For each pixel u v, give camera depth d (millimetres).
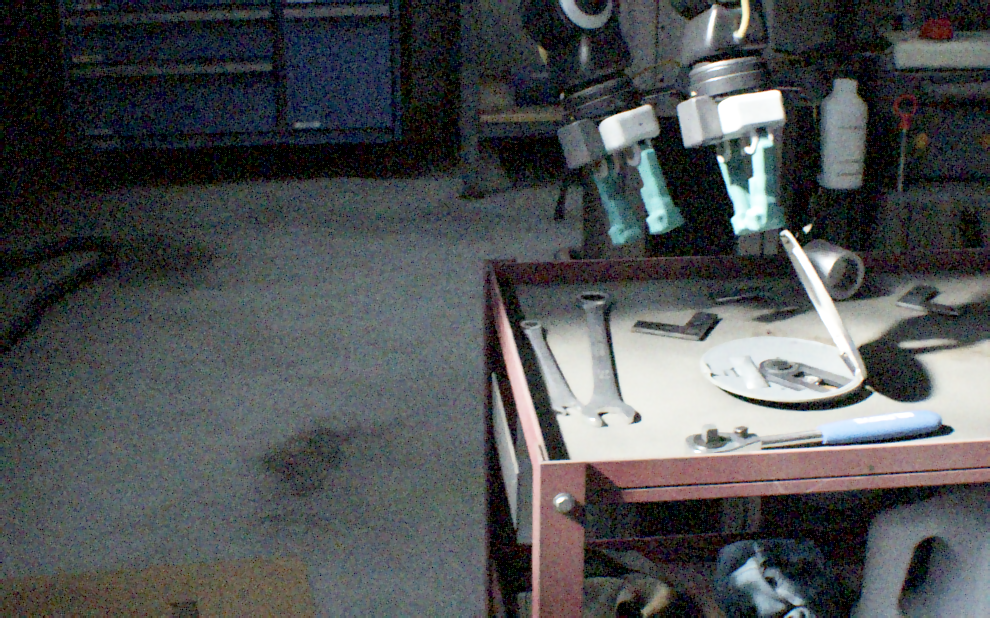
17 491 2862
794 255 1261
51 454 3017
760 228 1206
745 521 1982
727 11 1196
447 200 4718
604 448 1112
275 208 4641
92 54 4645
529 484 2909
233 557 2638
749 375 1211
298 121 4781
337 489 2887
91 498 2840
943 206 2787
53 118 5193
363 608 2483
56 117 5193
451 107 5241
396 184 4890
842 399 1188
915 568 1430
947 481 1081
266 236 4376
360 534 2721
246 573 2578
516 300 1407
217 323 3716
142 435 3107
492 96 4933
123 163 5160
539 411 1174
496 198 4738
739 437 1099
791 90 1259
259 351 3545
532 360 1271
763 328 1338
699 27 1211
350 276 4045
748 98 1189
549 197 4749
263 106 4754
